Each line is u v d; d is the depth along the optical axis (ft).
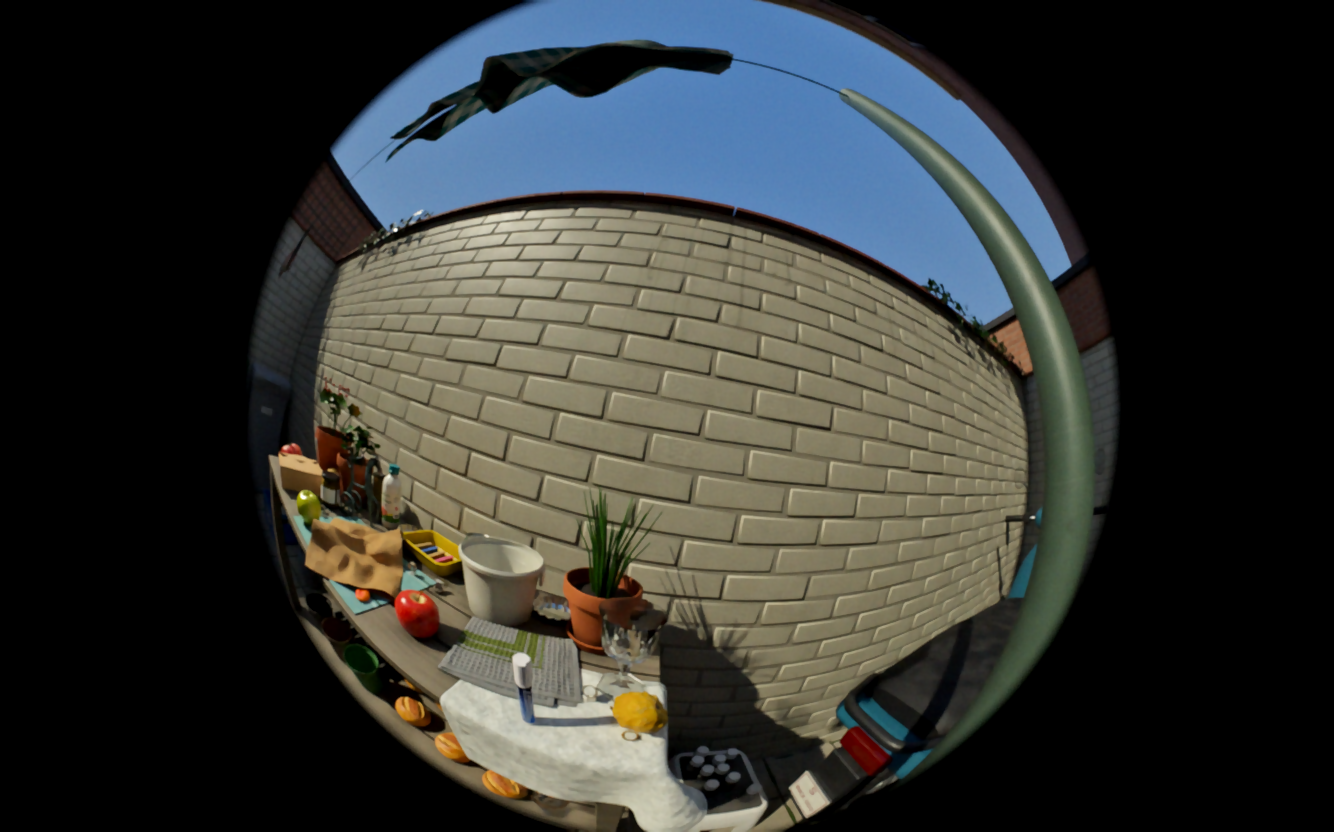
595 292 2.204
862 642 1.603
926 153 0.293
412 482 1.648
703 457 1.952
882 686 0.662
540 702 0.520
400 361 1.888
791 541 1.842
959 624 0.830
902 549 1.862
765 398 2.089
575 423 1.926
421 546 1.261
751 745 1.199
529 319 2.106
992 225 0.194
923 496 2.015
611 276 2.252
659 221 2.489
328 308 1.914
